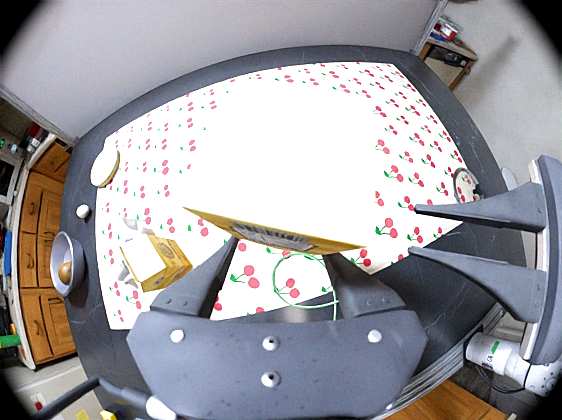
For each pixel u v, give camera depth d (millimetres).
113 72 360
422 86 505
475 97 842
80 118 422
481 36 438
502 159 802
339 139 74
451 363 256
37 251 492
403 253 359
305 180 68
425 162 414
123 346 307
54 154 550
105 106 461
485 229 361
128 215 395
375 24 450
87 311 324
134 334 54
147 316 65
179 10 283
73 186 433
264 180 68
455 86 992
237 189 68
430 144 430
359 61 529
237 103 80
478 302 309
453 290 328
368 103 81
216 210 66
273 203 66
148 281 248
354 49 556
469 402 350
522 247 330
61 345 422
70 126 413
